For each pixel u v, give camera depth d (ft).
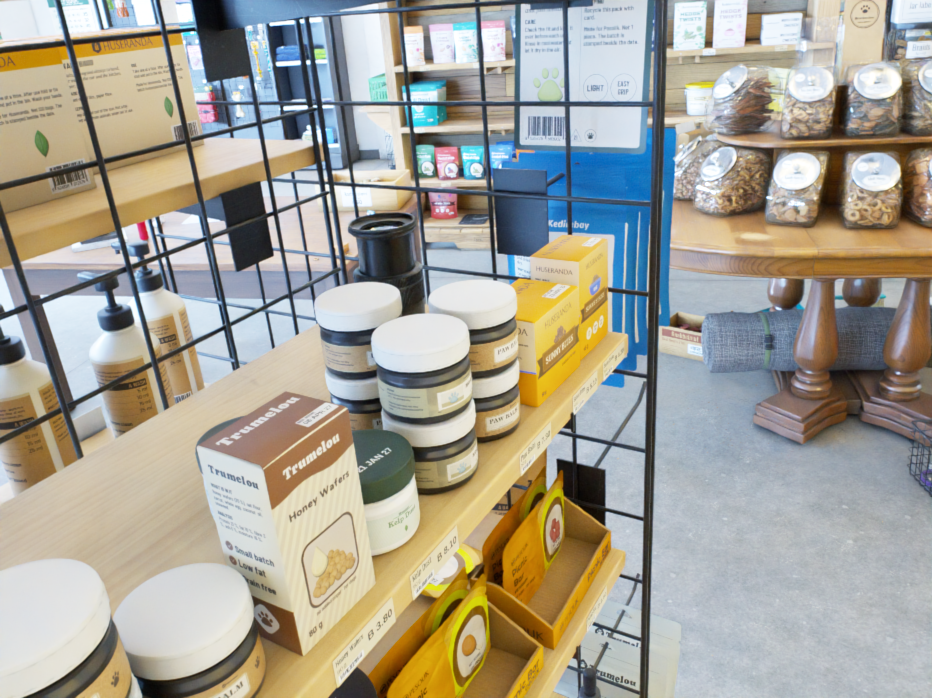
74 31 27.277
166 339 2.973
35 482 2.523
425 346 1.506
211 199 2.335
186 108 2.603
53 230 1.820
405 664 1.969
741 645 6.544
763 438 9.356
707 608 6.949
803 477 8.595
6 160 1.926
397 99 16.016
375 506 1.421
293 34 25.512
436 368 1.511
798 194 8.426
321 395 2.086
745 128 9.344
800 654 6.414
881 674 6.179
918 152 8.728
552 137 2.345
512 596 2.260
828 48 13.888
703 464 8.960
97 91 2.305
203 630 1.099
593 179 2.554
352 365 1.752
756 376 10.766
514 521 2.425
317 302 1.768
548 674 2.185
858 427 9.420
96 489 1.753
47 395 2.478
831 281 8.779
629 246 2.722
